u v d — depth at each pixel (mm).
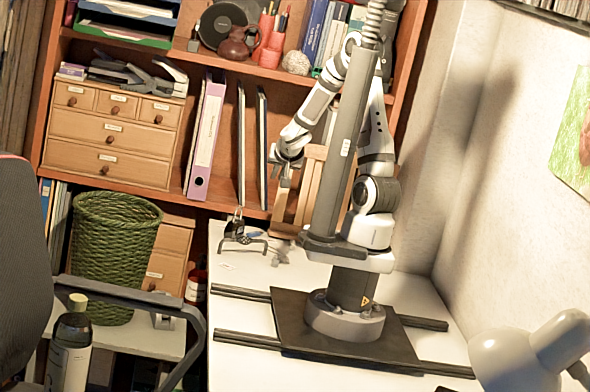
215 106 2368
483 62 2266
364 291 1846
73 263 2284
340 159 1736
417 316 2128
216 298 1954
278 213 2440
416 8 2368
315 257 1796
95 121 2364
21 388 1815
